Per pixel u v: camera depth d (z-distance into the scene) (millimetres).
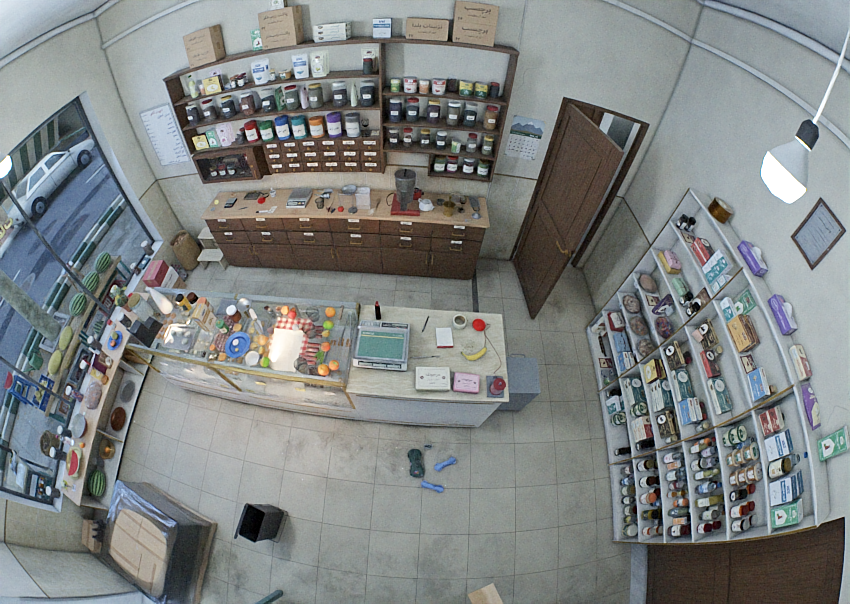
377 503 2214
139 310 1852
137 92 1853
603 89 1954
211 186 2975
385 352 1882
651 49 1529
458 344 2074
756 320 1210
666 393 1913
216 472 2197
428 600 1738
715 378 1418
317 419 2597
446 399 1854
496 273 3669
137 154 2375
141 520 1427
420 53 1929
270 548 1885
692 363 1791
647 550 1836
